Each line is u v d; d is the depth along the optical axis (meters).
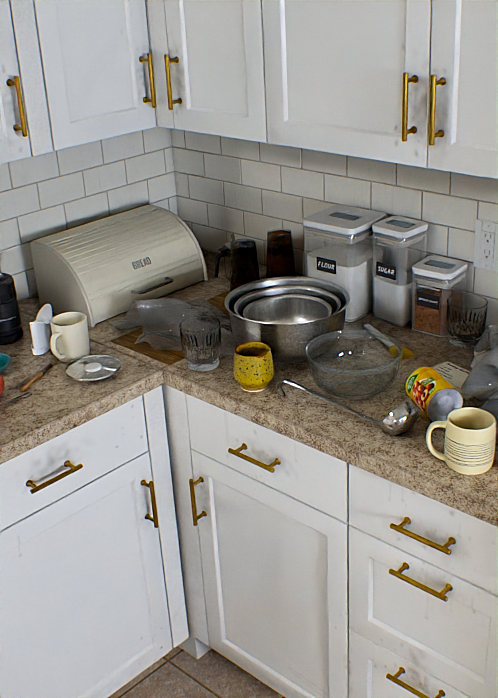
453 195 2.070
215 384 1.930
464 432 1.536
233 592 2.159
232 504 2.032
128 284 2.312
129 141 2.563
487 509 1.495
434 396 1.705
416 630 1.748
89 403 1.879
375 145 1.780
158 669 2.406
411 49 1.648
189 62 2.071
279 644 2.100
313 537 1.870
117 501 2.034
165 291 2.401
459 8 1.559
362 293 2.201
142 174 2.631
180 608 2.295
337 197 2.311
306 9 1.790
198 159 2.625
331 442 1.706
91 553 2.015
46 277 2.309
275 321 2.121
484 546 1.539
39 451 1.817
